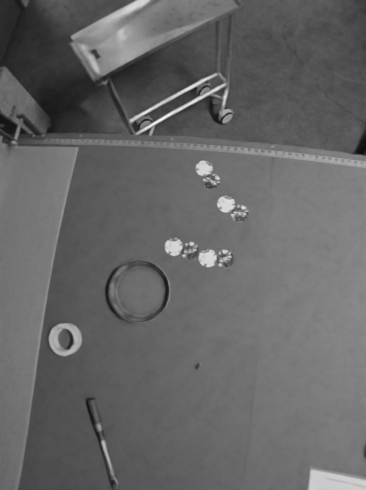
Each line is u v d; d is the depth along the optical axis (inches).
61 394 36.59
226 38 88.84
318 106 80.68
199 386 35.43
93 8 97.59
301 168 40.17
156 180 41.69
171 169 41.84
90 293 39.14
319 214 38.59
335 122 79.15
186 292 38.06
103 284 39.24
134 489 33.29
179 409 35.02
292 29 87.63
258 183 40.26
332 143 77.86
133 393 35.91
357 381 33.68
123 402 35.76
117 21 49.06
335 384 33.89
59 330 37.97
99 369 36.91
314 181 39.61
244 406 34.41
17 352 38.25
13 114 69.71
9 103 67.60
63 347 37.91
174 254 39.19
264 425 33.68
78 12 97.88
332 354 34.71
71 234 41.16
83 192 42.37
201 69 86.80
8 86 66.21
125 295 38.45
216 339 36.48
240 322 36.65
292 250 37.93
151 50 45.96
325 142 78.10
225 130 81.41
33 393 36.91
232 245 38.79
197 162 41.71
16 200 43.20
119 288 38.71
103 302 38.73
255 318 36.59
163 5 48.95
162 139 43.01
